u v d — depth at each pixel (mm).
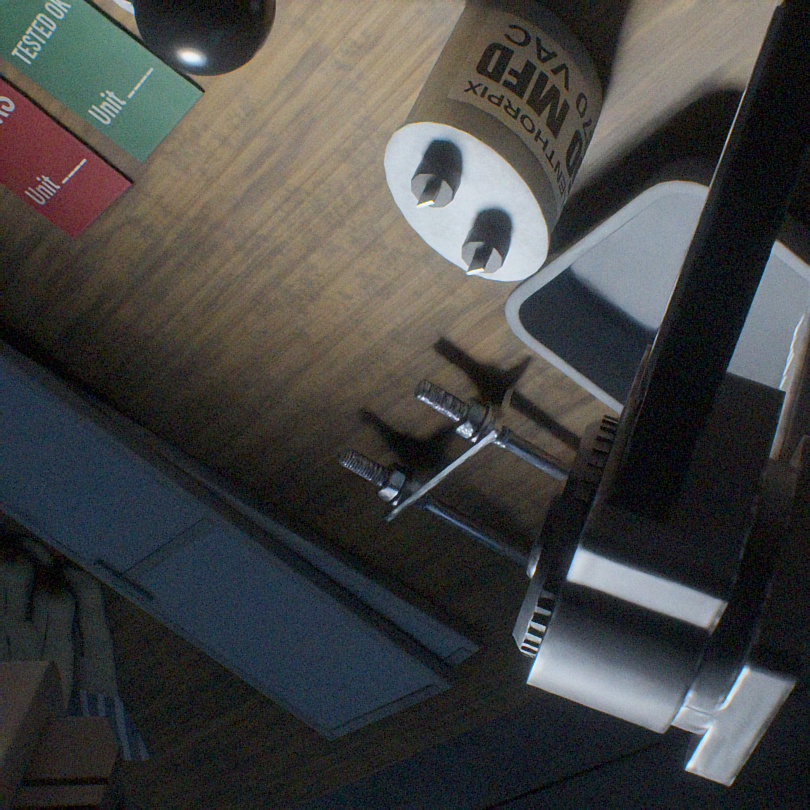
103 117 741
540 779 2937
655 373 256
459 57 598
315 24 665
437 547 902
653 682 269
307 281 779
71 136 757
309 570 932
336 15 658
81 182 778
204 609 985
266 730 1126
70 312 857
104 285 832
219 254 786
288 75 689
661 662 267
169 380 872
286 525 921
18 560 1035
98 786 134
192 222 775
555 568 271
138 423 909
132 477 911
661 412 257
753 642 260
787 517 269
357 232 744
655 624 265
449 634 941
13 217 816
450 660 961
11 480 952
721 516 263
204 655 1078
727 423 274
